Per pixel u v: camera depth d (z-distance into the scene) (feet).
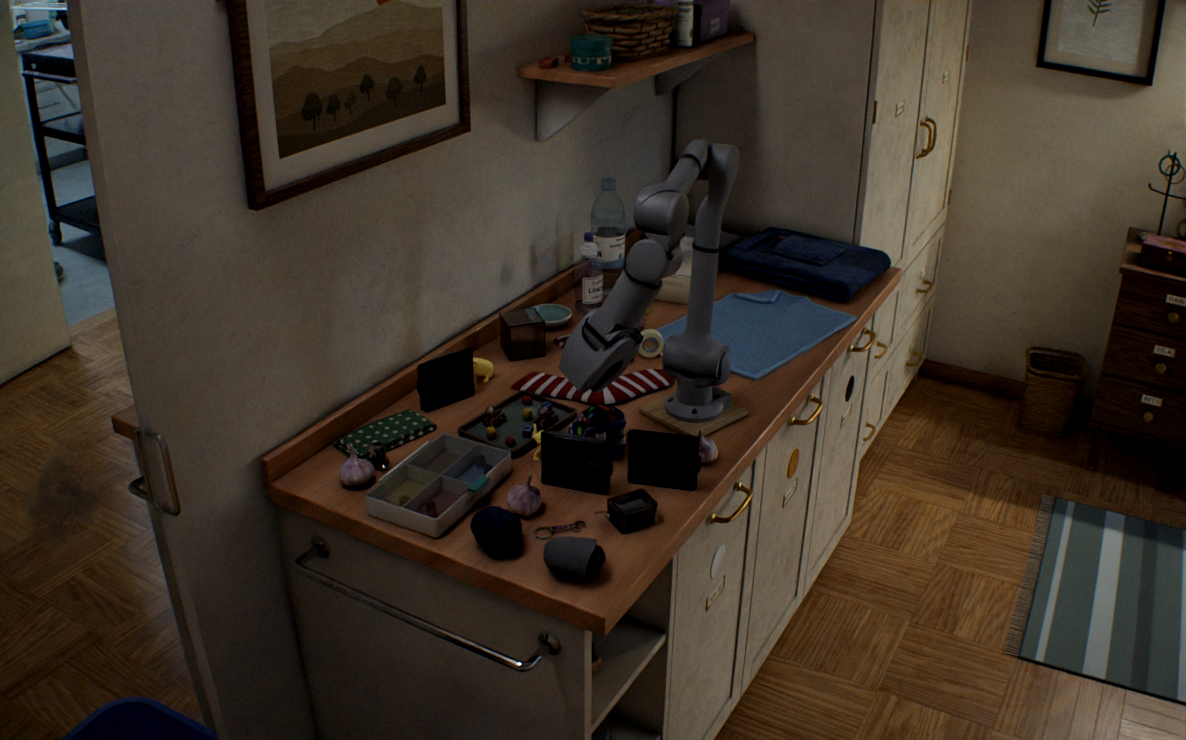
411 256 6.423
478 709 5.528
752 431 6.175
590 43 6.668
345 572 5.644
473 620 5.234
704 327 6.046
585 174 8.076
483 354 7.069
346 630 5.875
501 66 6.762
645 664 5.742
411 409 6.380
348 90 5.502
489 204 7.032
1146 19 10.237
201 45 4.617
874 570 9.672
